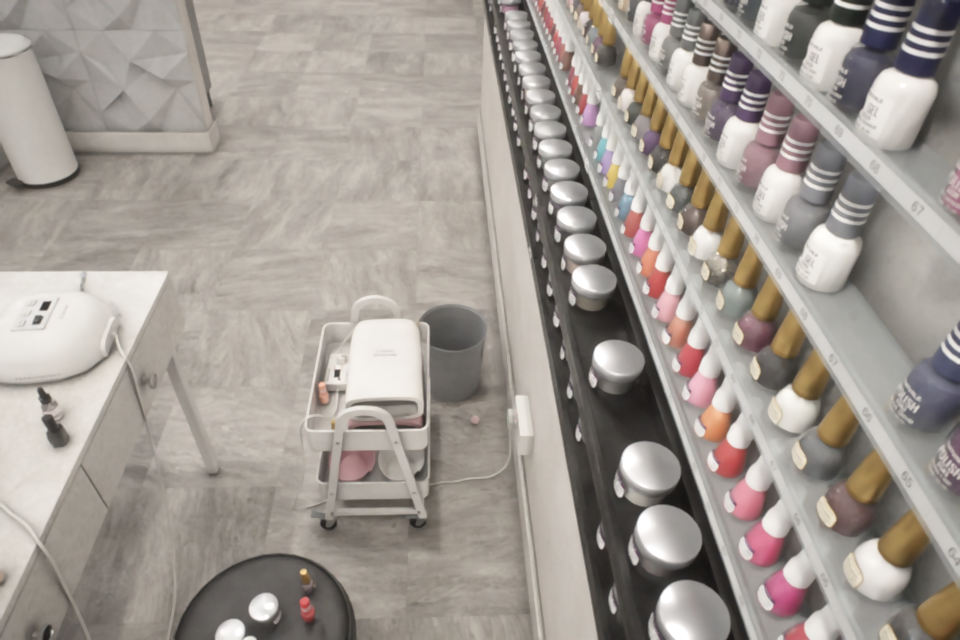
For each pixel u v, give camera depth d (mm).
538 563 1706
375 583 1806
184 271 2808
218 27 5141
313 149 3670
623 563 550
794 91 371
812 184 386
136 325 1445
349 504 1989
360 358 1685
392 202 3282
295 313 2632
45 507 1100
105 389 1302
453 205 3282
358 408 1558
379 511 1851
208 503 1972
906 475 282
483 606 1769
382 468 1861
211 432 2172
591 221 890
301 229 3076
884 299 368
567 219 892
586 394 692
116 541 1865
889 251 363
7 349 1266
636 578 552
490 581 1823
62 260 2835
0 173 3368
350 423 1647
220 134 3770
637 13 702
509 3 1655
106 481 1281
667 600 497
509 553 1888
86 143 3515
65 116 3444
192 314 2604
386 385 1615
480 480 2072
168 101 3414
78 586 1761
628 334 773
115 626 1687
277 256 2912
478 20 5480
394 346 1719
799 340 418
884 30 324
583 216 899
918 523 301
